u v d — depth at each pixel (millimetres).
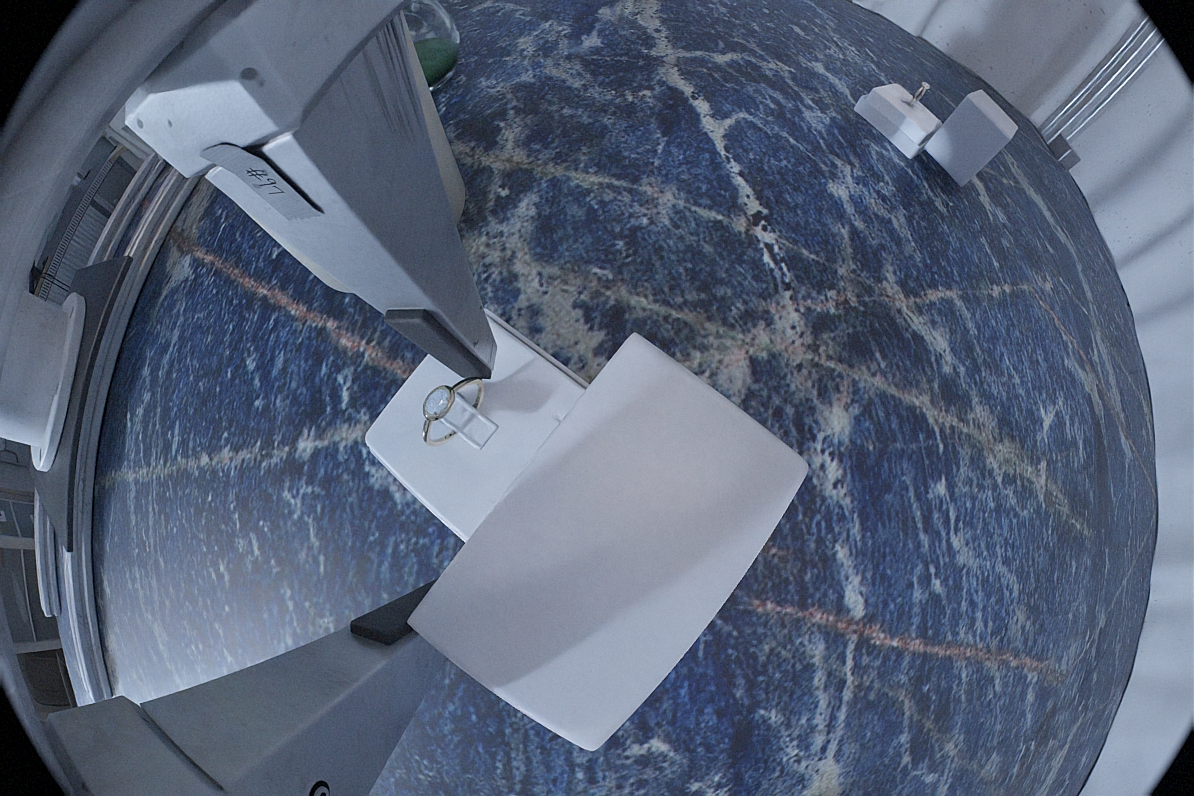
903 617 95
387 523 97
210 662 77
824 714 88
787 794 80
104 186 718
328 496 98
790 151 137
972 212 143
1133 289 154
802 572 99
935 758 79
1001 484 107
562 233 120
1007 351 122
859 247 126
